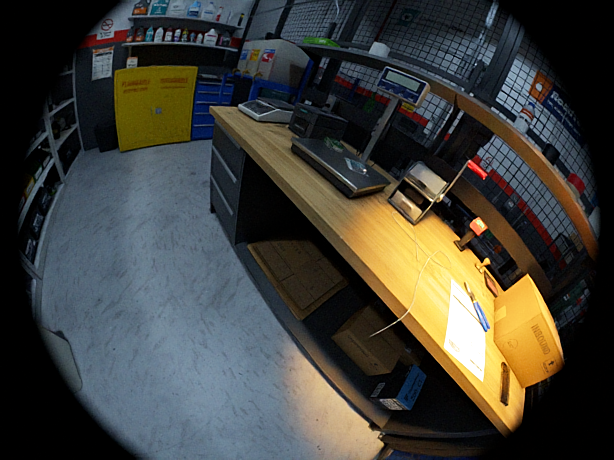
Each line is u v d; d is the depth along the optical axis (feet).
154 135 5.669
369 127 3.171
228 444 1.337
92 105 3.111
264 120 2.926
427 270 1.506
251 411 1.957
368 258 1.334
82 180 3.198
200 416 1.555
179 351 2.237
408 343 3.026
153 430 0.935
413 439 1.389
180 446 0.951
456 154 2.374
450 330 1.046
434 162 2.504
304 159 2.180
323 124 2.692
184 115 6.079
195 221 4.397
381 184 2.131
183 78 4.836
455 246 2.215
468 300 1.403
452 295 1.367
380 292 1.239
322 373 2.876
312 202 1.600
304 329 3.049
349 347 2.761
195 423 1.418
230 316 3.140
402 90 1.778
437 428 1.076
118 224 3.200
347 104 3.327
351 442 1.803
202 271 3.558
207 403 1.786
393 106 2.011
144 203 4.016
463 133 2.143
